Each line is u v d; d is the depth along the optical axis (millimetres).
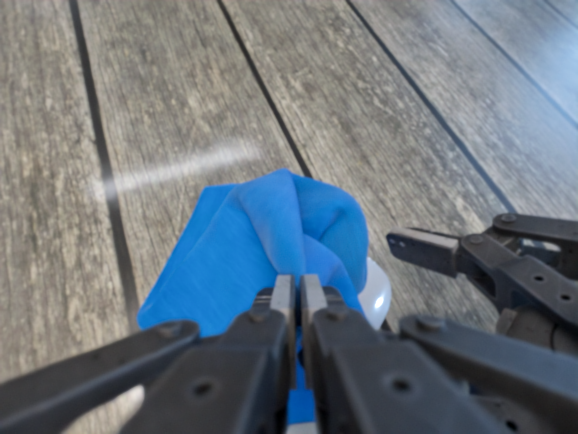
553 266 115
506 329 89
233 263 165
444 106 272
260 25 297
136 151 219
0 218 188
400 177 232
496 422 68
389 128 253
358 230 170
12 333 161
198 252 179
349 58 288
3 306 166
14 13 270
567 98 294
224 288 166
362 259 166
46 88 236
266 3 314
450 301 193
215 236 176
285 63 276
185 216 200
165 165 216
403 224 214
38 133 217
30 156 209
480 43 320
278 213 124
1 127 216
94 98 236
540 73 308
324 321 56
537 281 90
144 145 222
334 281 160
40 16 271
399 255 156
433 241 131
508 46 323
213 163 221
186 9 296
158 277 180
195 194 208
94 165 210
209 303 169
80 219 192
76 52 256
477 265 120
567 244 104
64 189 200
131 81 248
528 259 97
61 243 184
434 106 271
